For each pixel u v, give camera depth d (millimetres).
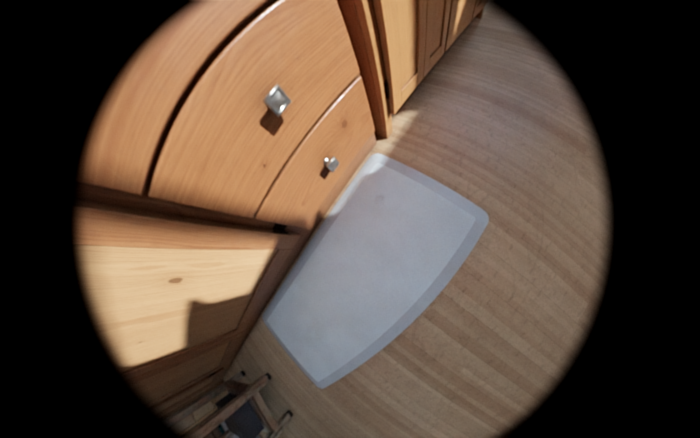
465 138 354
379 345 365
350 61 180
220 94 103
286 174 257
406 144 435
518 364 186
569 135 181
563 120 187
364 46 183
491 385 202
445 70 397
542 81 210
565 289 169
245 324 471
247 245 278
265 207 263
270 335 548
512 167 284
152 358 158
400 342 348
